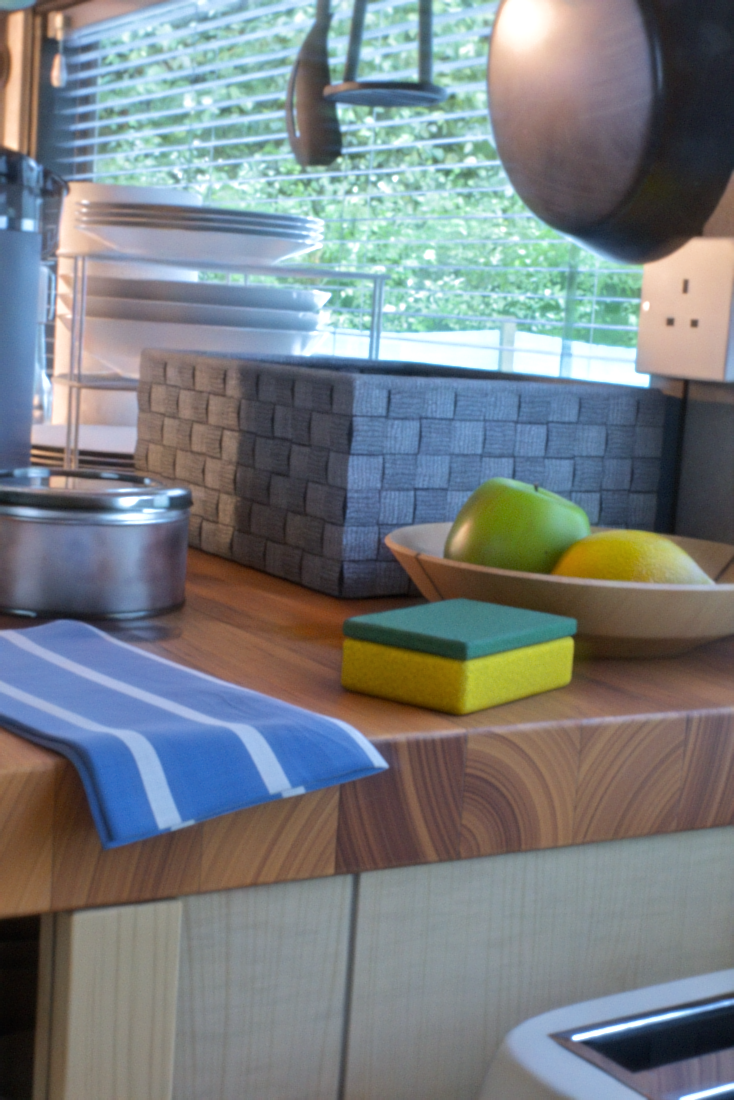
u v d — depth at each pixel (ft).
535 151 3.103
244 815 2.090
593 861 2.420
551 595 2.636
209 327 4.159
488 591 2.691
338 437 3.155
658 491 3.656
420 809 2.224
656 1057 2.158
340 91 3.542
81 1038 2.023
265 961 2.165
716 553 3.162
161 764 1.994
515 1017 2.391
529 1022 2.119
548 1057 2.020
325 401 3.197
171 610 2.910
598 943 2.449
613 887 2.447
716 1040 2.217
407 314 4.673
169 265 4.740
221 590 3.198
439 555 3.119
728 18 2.770
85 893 1.996
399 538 3.021
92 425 4.943
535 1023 2.117
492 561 2.852
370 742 2.169
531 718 2.330
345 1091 2.260
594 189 2.976
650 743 2.411
